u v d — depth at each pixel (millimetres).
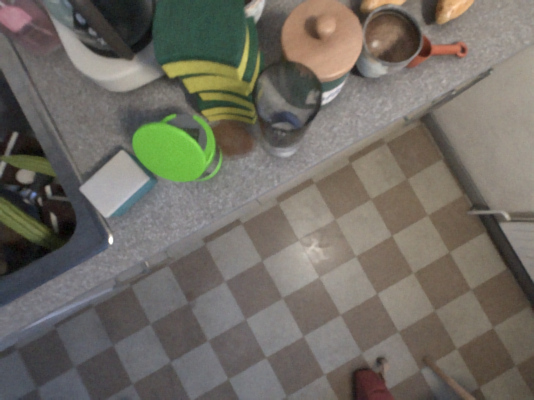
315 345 1237
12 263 513
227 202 358
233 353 1235
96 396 1224
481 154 1092
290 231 1263
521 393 1227
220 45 201
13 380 1227
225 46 201
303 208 1269
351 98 366
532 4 373
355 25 270
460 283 1252
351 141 363
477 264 1256
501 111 926
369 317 1243
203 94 295
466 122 1080
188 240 836
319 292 1249
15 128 511
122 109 365
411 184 1275
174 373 1230
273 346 1236
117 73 323
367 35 339
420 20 371
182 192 359
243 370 1231
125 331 1239
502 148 993
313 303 1246
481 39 370
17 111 480
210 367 1231
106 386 1226
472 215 1268
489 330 1241
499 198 1122
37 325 743
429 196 1273
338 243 1261
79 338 1237
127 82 339
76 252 352
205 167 294
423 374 1231
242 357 1234
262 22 371
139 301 1246
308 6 271
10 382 1227
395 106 365
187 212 357
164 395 1225
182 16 203
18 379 1228
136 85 352
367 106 365
